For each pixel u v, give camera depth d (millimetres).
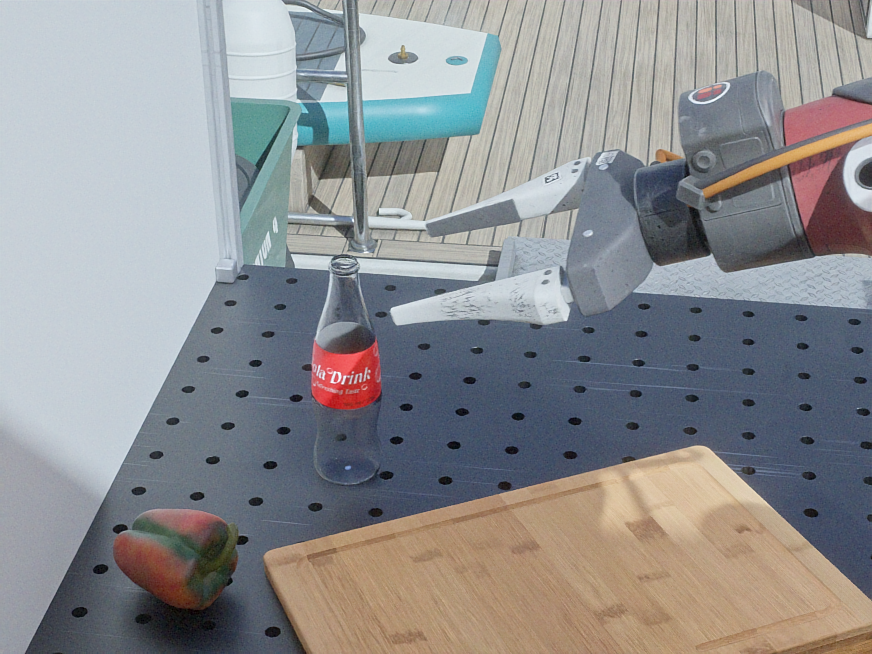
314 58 3742
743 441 1493
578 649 1217
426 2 4706
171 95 1535
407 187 3778
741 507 1377
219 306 1693
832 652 1225
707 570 1297
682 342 1629
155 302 1534
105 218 1381
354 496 1433
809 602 1254
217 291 1717
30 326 1236
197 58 1608
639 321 1662
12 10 1159
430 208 3694
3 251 1175
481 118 3587
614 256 916
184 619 1305
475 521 1375
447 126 3584
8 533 1224
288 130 2589
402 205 3707
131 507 1423
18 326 1213
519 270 3455
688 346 1623
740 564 1302
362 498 1430
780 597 1261
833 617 1236
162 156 1522
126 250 1441
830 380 1573
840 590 1265
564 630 1238
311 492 1438
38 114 1220
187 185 1607
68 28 1266
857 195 862
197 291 1669
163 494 1437
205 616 1308
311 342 1635
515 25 4561
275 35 3160
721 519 1359
